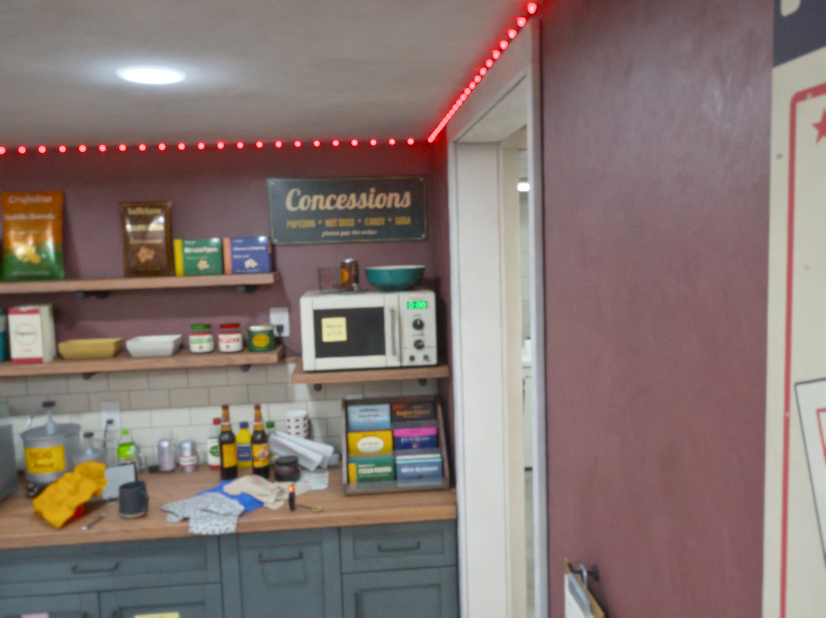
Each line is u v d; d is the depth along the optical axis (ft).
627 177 2.630
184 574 7.188
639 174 2.519
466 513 7.136
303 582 7.329
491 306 6.953
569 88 3.272
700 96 2.061
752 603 1.894
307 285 8.959
